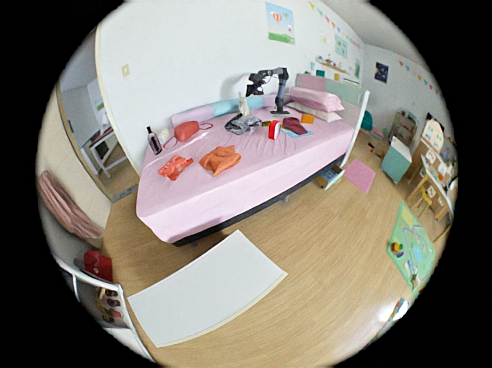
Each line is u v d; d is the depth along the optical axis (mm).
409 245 427
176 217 519
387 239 622
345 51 1308
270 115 1136
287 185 850
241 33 781
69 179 395
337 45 1173
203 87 1040
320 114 1019
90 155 1293
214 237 902
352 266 590
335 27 866
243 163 634
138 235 851
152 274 618
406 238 505
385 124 2086
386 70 1188
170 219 506
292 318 418
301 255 756
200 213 583
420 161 702
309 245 801
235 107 1162
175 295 323
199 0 332
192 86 981
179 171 613
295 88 1109
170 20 404
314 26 852
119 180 1423
